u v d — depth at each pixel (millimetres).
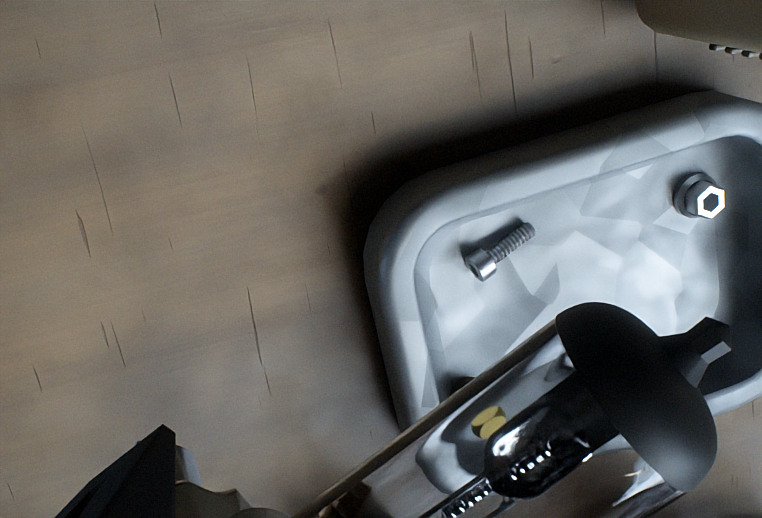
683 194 284
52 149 236
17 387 253
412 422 266
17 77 228
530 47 262
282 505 288
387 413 288
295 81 247
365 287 272
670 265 295
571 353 73
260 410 275
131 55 234
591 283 288
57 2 225
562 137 261
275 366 272
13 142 233
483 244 274
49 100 232
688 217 288
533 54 263
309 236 262
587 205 279
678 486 72
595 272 288
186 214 250
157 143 242
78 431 262
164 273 254
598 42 268
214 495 101
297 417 280
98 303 252
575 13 263
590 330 74
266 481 284
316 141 254
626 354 72
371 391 284
